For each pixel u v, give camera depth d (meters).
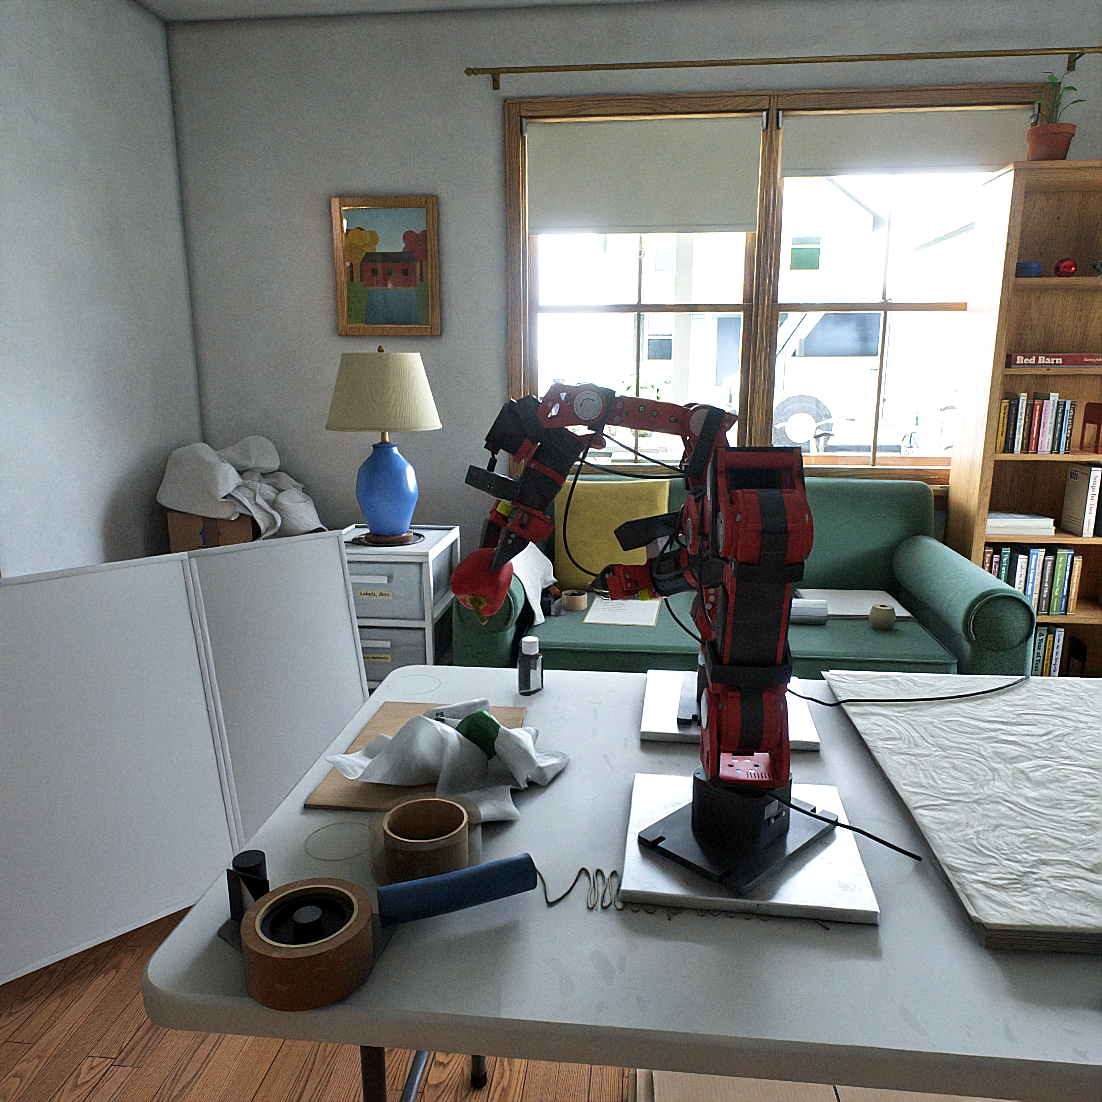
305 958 0.639
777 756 0.848
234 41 3.093
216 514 2.945
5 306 2.372
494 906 0.779
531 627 2.616
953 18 2.843
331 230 3.205
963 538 2.963
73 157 2.634
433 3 2.939
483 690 1.291
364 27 3.038
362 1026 0.655
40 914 1.662
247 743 1.947
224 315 3.319
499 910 0.773
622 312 3.192
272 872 0.831
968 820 0.883
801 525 0.729
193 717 1.871
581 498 2.982
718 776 0.828
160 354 3.125
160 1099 1.447
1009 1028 0.637
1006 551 2.912
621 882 0.793
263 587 1.989
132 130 2.927
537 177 3.073
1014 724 1.117
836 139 2.944
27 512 2.474
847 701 1.187
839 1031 0.634
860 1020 0.644
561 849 0.870
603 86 2.999
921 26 2.857
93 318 2.746
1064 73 2.844
